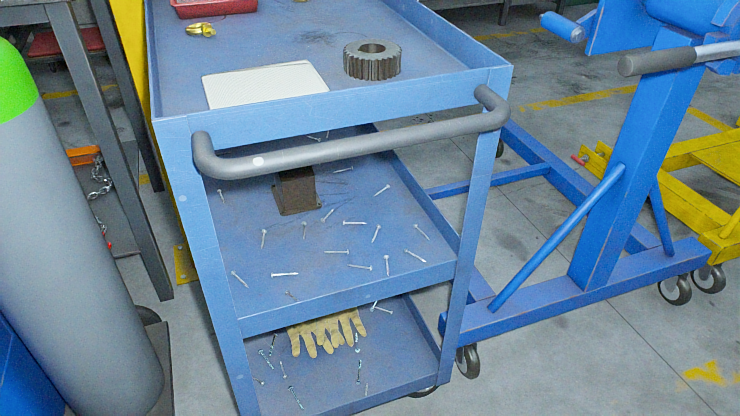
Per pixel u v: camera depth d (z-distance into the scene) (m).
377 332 1.184
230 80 0.676
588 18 0.905
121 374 0.918
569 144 2.123
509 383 1.229
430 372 1.100
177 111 0.616
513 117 2.308
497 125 0.570
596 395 1.205
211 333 1.339
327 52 0.772
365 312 1.231
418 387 1.059
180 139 0.530
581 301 1.239
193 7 0.876
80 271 0.767
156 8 0.937
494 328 1.165
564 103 2.424
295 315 0.775
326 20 0.891
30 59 2.551
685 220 1.515
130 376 0.940
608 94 2.506
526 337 1.337
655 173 1.016
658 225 1.215
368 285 0.794
